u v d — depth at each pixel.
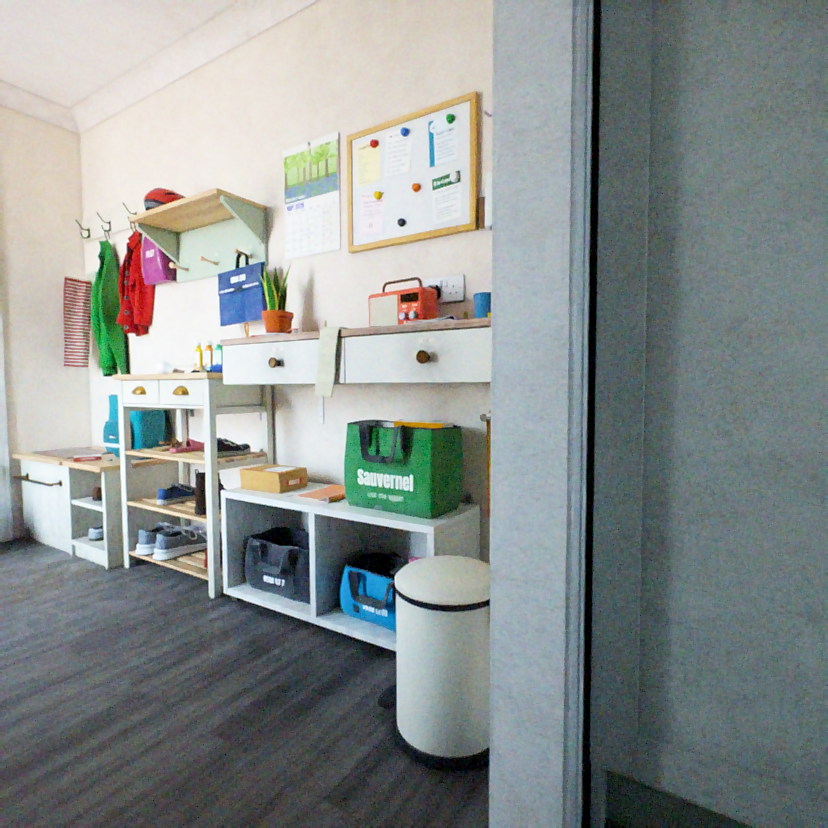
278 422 2.122
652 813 0.895
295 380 1.635
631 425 0.815
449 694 1.047
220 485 2.049
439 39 1.631
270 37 2.036
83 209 2.903
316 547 1.637
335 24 1.855
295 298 2.033
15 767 1.072
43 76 2.480
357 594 1.569
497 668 0.868
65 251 2.842
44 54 2.315
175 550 2.153
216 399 1.927
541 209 0.788
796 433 0.707
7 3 2.006
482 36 1.551
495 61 0.821
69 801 0.983
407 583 1.097
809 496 0.703
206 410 1.881
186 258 2.377
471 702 1.055
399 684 1.128
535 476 0.815
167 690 1.340
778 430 0.718
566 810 0.820
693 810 0.859
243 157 2.157
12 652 1.535
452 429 1.524
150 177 2.532
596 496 0.850
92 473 2.468
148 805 0.973
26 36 2.196
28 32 2.171
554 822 0.827
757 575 0.740
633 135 0.792
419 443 1.455
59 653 1.528
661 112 0.777
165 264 2.387
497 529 0.855
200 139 2.306
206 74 2.260
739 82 0.722
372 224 1.792
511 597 0.848
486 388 1.603
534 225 0.795
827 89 0.671
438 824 0.928
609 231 0.818
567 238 0.769
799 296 0.698
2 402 2.602
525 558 0.831
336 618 1.637
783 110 0.697
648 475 0.813
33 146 2.700
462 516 1.528
